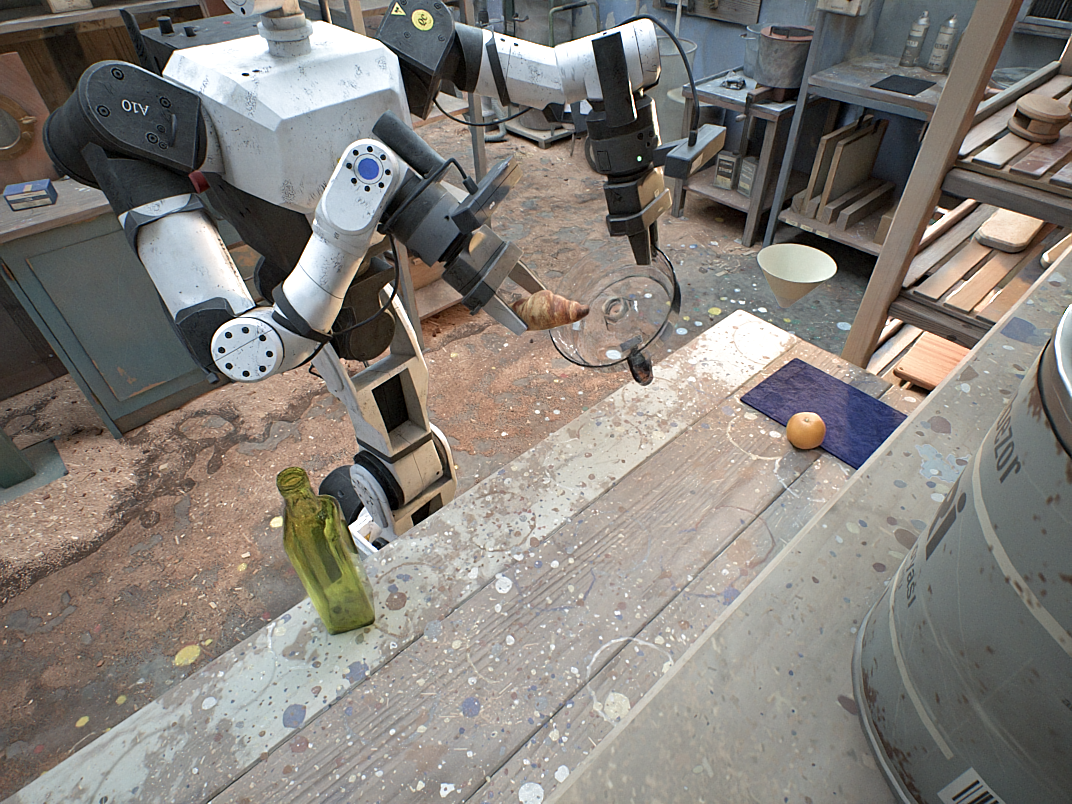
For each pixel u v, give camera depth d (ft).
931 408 0.960
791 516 2.998
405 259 7.634
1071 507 0.366
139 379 7.213
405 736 2.287
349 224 2.364
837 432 3.390
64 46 6.639
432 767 2.211
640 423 3.475
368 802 2.133
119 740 2.288
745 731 0.620
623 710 2.345
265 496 6.749
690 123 10.308
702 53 11.941
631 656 2.499
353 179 2.323
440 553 2.866
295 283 2.481
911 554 0.591
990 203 3.144
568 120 3.272
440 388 8.027
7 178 6.253
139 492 6.803
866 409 3.520
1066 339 0.410
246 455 7.198
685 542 2.895
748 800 0.576
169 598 5.860
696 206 11.804
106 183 2.242
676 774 0.593
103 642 5.547
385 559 2.845
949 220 4.223
